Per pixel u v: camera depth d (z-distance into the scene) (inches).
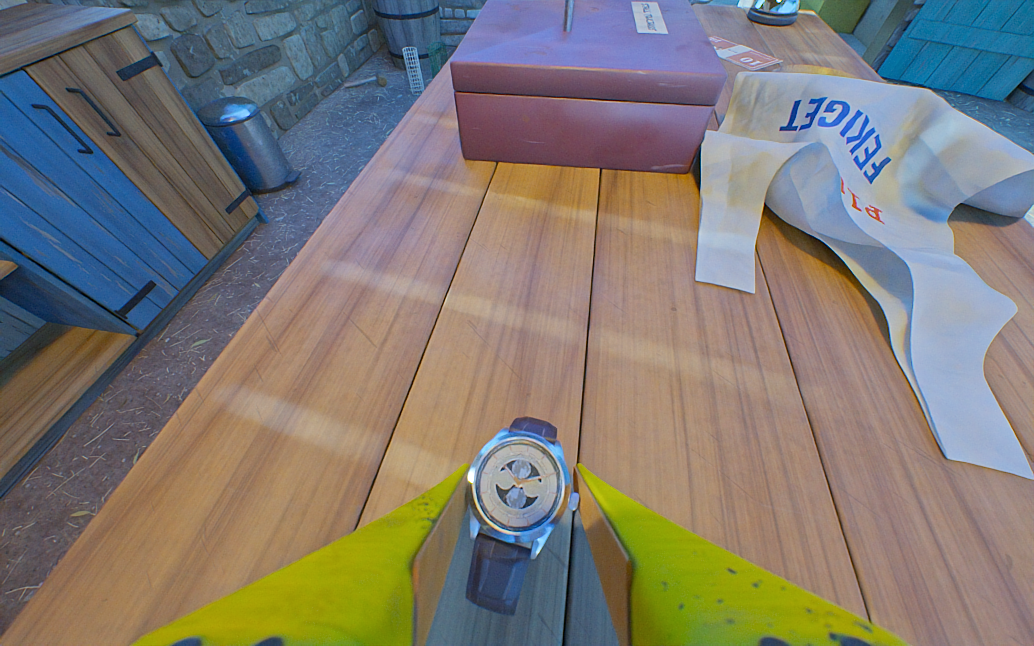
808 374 9.34
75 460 42.98
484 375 9.28
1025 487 7.75
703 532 7.23
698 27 14.58
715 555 3.14
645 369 9.40
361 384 9.11
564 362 9.51
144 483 7.72
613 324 10.25
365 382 9.14
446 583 6.72
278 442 8.24
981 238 12.50
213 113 63.03
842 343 9.91
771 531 7.24
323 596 2.54
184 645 2.06
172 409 46.78
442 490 4.96
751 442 8.29
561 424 8.52
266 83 81.47
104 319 46.45
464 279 11.25
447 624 6.37
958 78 101.12
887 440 8.34
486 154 14.93
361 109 96.75
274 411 8.68
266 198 73.47
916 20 98.70
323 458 8.04
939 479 7.84
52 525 38.98
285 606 2.43
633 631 3.07
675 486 7.73
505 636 6.28
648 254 11.95
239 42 73.84
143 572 6.80
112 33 42.38
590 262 11.71
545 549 7.04
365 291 10.94
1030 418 8.67
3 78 34.96
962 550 7.07
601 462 8.02
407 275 11.33
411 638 3.07
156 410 46.69
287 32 85.02
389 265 11.59
